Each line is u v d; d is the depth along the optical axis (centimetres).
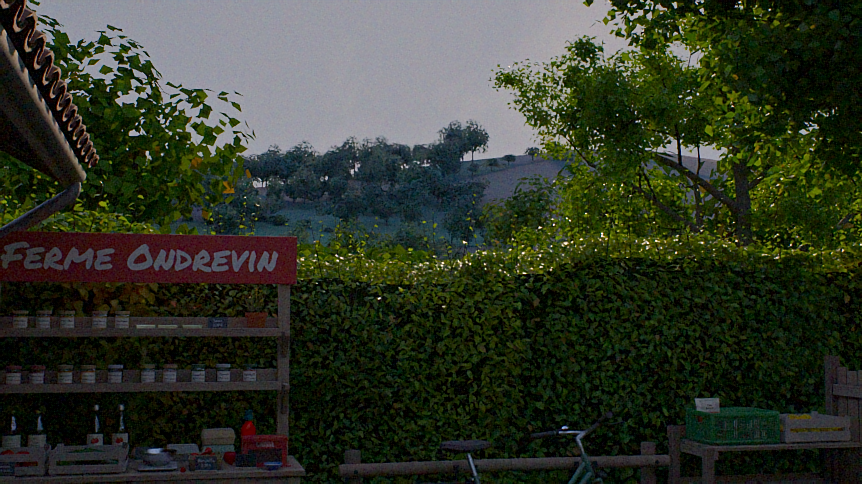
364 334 560.8
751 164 740.3
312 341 577.2
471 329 591.3
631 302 606.1
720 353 620.4
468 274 641.2
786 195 771.7
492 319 584.9
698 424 562.9
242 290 575.4
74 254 508.2
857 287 654.7
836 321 642.0
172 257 519.1
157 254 517.6
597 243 627.8
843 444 557.1
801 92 658.9
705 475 538.0
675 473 573.2
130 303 541.4
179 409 553.2
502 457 583.4
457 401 574.6
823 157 707.8
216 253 524.4
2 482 445.7
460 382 587.5
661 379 618.7
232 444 513.9
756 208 2652.7
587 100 2633.6
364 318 565.9
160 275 517.2
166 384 502.0
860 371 581.8
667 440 615.3
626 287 608.5
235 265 526.2
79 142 455.2
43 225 551.3
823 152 707.2
